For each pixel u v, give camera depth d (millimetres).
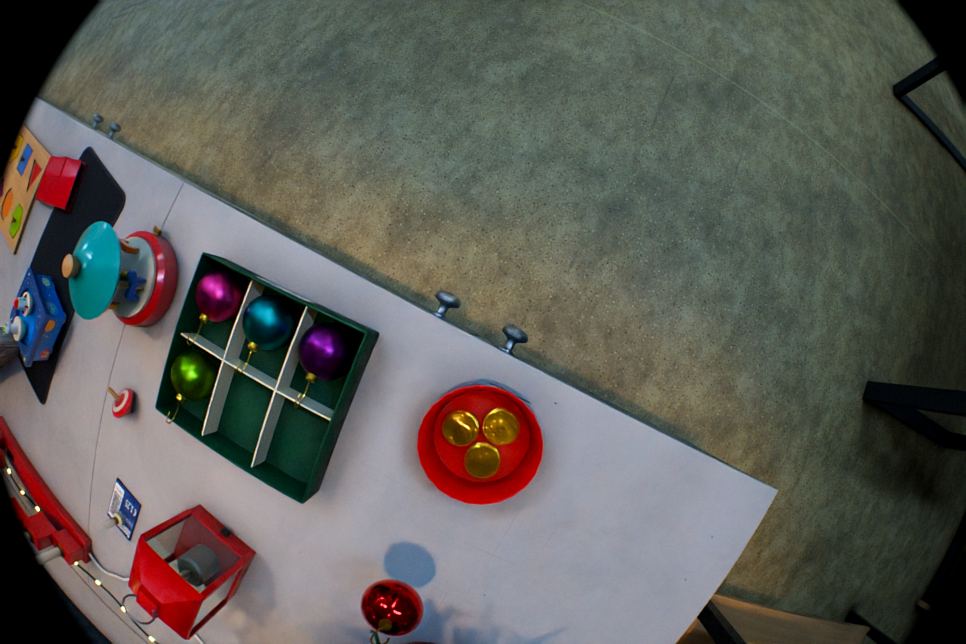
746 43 971
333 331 452
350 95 965
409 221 958
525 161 961
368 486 499
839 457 946
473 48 967
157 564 348
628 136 963
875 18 980
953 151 951
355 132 963
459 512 499
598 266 956
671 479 500
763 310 954
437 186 960
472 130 962
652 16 971
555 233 958
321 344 440
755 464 947
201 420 496
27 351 427
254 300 452
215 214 506
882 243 959
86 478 497
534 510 499
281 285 504
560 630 495
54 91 974
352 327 453
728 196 960
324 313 453
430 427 483
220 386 474
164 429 500
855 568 938
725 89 967
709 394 950
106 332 503
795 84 968
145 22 976
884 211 961
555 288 955
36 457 497
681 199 960
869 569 937
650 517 498
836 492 944
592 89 965
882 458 946
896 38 979
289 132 963
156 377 502
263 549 497
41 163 501
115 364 502
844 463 946
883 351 952
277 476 476
